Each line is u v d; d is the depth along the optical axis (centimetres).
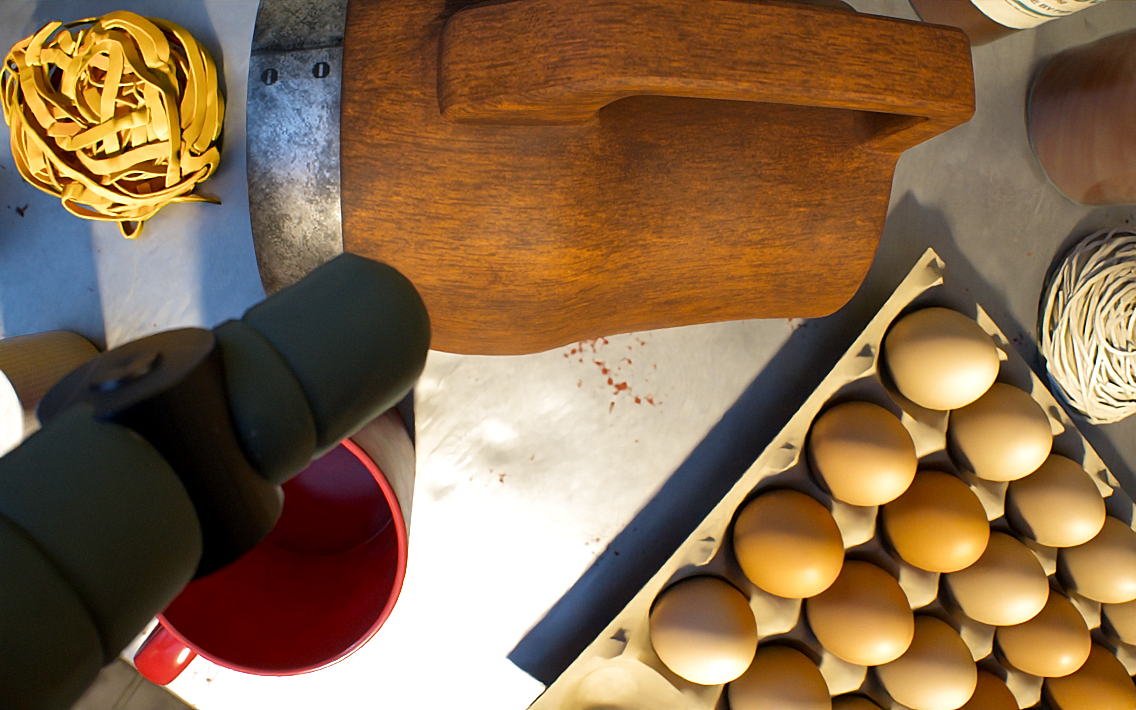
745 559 29.9
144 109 25.7
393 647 31.6
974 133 34.0
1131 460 37.0
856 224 21.3
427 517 31.4
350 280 7.2
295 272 19.8
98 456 5.0
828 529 28.6
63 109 24.7
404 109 17.8
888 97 16.3
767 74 15.9
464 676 32.1
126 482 5.1
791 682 29.5
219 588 24.6
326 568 29.3
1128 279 32.8
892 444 28.4
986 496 32.2
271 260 19.5
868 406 30.6
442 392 31.1
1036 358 35.4
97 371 5.9
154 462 5.3
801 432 30.8
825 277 22.5
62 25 25.6
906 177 33.6
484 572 31.9
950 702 29.5
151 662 22.0
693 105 19.5
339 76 17.8
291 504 30.1
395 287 7.4
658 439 32.6
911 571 32.4
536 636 32.5
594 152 18.4
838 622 30.0
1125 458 36.9
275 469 6.4
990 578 30.8
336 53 17.8
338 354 6.8
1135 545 31.5
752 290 22.5
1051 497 30.9
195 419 5.7
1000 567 30.8
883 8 32.9
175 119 25.9
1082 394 33.8
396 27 17.9
